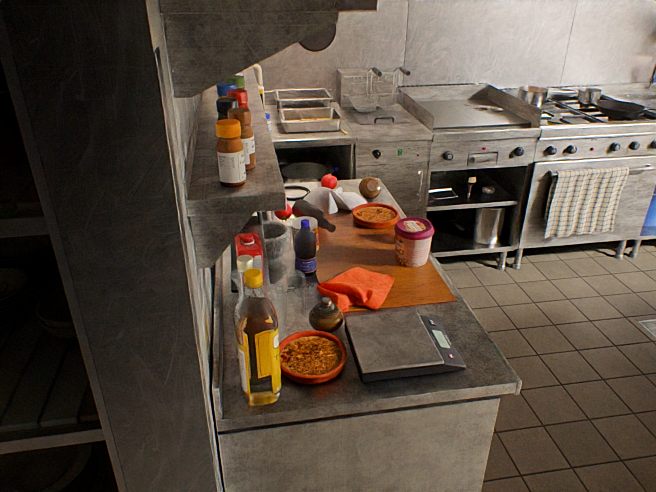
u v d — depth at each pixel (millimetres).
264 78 3180
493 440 2130
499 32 3298
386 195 2024
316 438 1113
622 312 2903
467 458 1230
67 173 670
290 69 3182
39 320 1048
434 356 1148
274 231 1613
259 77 3036
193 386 864
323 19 789
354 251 1633
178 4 711
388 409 1123
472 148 2837
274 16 775
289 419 1074
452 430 1176
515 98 3062
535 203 3044
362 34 3161
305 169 3167
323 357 1171
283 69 3175
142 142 668
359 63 3237
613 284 3150
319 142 2652
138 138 665
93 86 628
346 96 3147
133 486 945
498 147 2861
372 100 3017
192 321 807
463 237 3296
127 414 867
